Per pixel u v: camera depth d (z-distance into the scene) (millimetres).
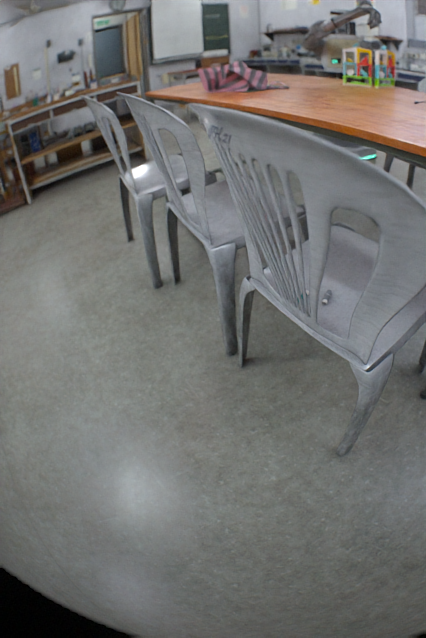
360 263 762
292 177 2329
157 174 1374
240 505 473
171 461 588
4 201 2097
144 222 1179
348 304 649
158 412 746
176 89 1604
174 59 5143
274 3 5463
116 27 5459
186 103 1310
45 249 1528
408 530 322
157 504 436
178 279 1340
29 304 1095
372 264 752
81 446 552
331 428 706
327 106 887
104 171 2689
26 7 2057
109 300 1201
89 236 1672
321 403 794
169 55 4936
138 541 288
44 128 3942
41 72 3545
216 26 5408
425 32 3751
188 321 1126
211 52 4016
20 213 1970
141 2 4238
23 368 758
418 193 2027
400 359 909
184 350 994
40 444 489
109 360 909
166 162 784
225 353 991
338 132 727
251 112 928
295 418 750
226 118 325
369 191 292
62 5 2679
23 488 276
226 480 550
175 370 910
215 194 1145
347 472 558
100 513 341
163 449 623
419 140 579
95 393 763
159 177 1336
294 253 805
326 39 1906
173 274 1282
